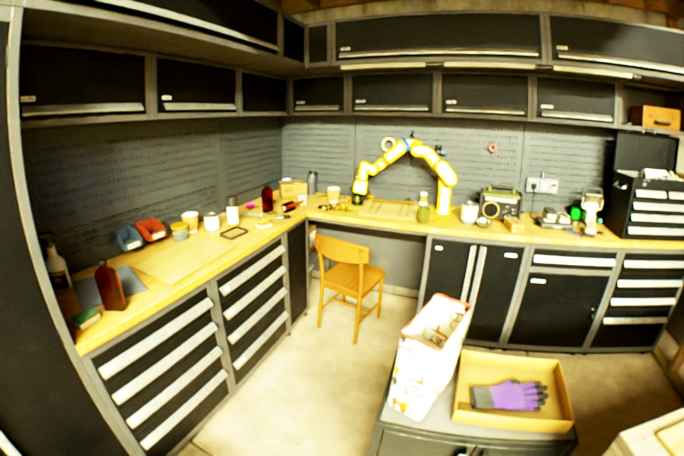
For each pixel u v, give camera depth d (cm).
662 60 95.1
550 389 57.3
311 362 175.4
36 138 90.5
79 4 63.4
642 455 17.1
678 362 82.7
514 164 197.3
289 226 188.7
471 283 168.1
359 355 181.0
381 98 208.7
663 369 91.6
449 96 187.9
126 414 76.7
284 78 233.5
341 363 174.0
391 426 58.6
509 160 192.1
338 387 153.1
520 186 190.7
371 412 132.6
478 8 189.7
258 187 243.6
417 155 192.6
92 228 116.7
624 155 137.8
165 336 96.9
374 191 242.0
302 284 214.8
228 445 108.7
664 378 86.1
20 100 71.3
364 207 213.5
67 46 84.7
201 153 183.4
